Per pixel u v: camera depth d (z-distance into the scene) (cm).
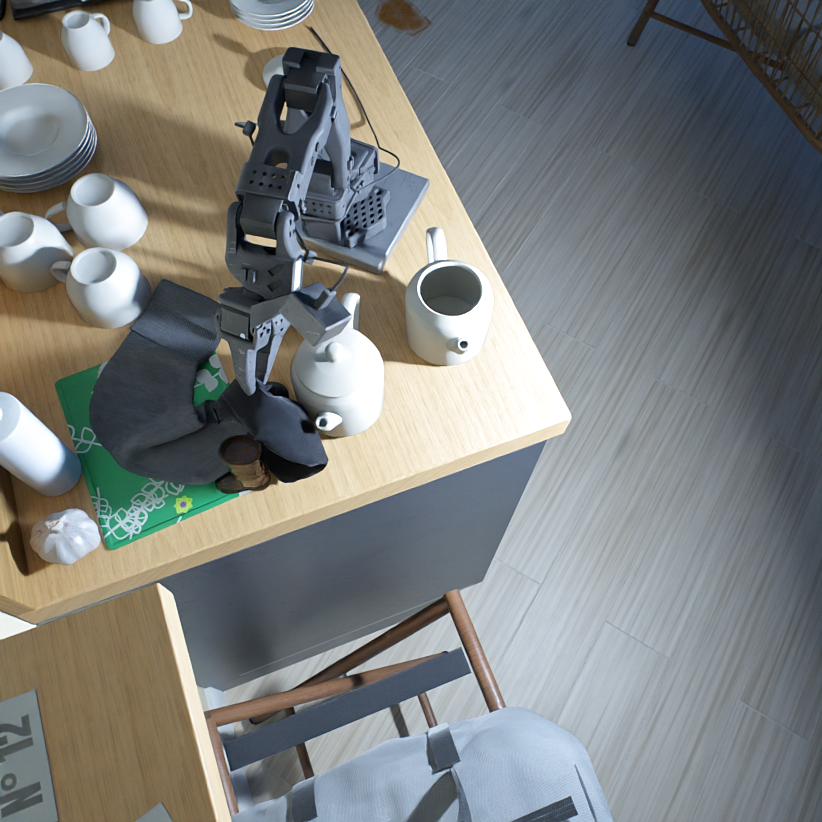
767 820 148.0
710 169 216.1
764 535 171.8
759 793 149.9
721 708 156.3
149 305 87.3
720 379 188.1
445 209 94.9
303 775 149.3
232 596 95.4
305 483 79.5
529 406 83.9
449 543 114.4
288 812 85.4
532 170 214.4
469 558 129.8
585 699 156.4
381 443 81.6
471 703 155.5
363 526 90.0
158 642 43.7
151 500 78.2
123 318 86.0
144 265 90.4
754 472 178.2
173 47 105.5
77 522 73.2
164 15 103.0
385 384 84.6
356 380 74.5
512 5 242.5
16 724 41.7
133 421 81.6
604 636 161.7
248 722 153.0
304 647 145.3
